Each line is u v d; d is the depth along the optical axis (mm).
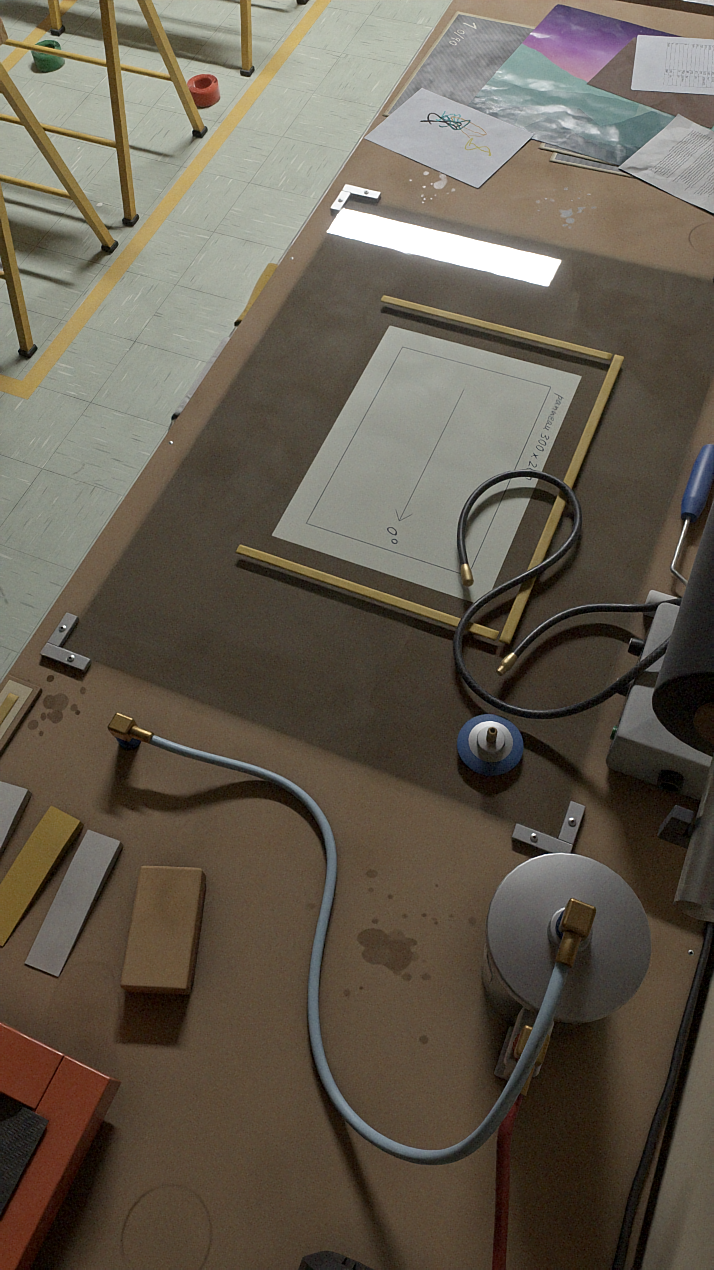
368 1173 788
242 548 1088
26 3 3369
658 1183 798
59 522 2257
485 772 939
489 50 1546
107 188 2853
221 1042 842
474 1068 821
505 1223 689
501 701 969
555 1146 790
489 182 1390
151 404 2424
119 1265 766
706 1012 834
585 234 1325
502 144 1428
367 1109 810
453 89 1501
